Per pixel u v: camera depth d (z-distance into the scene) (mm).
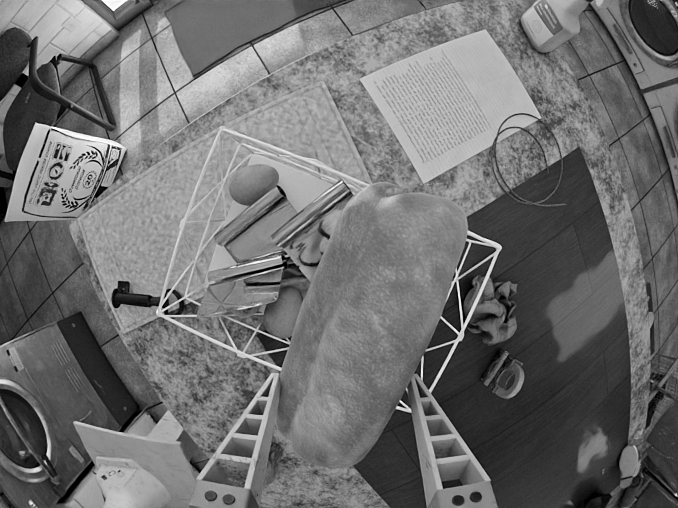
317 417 132
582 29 1352
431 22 496
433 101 512
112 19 1144
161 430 726
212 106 1356
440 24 497
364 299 124
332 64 501
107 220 507
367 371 123
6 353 757
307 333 142
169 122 1354
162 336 536
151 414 1496
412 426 568
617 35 1268
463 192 529
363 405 124
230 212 508
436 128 516
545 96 516
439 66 505
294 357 147
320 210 416
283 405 148
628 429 618
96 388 1248
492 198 532
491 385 519
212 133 501
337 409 127
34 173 819
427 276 120
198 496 80
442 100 512
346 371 126
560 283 551
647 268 1524
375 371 122
